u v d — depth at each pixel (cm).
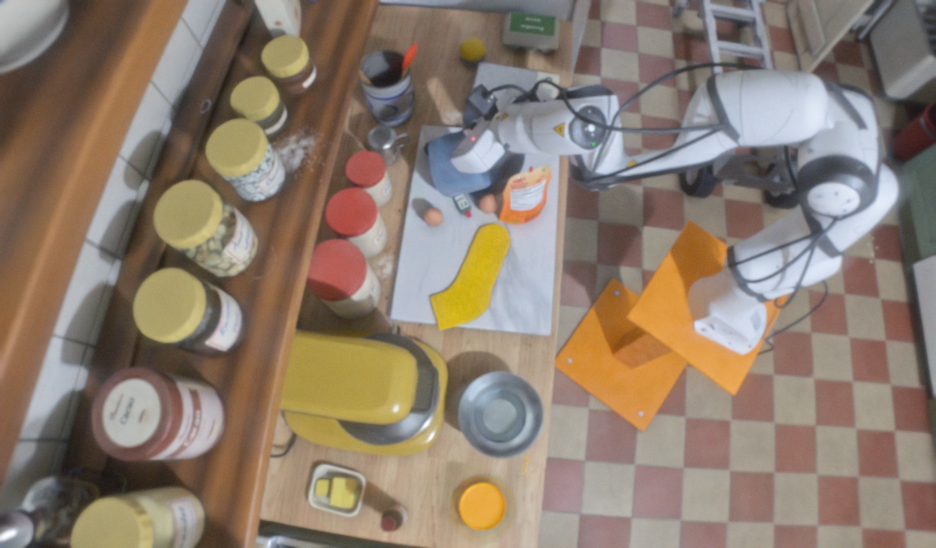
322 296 94.9
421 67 133.5
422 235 115.5
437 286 111.6
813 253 76.8
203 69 66.7
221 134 53.1
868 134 60.8
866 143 60.1
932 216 192.3
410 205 117.9
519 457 102.1
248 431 51.3
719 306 113.0
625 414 189.9
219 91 64.8
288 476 100.5
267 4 60.1
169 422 40.9
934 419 185.8
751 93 63.1
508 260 113.6
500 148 90.1
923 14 232.9
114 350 53.9
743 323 113.9
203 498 48.9
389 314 111.8
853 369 195.7
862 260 211.8
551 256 113.9
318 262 97.2
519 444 99.6
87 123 23.9
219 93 64.8
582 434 189.0
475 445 96.9
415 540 96.8
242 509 48.7
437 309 109.3
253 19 69.7
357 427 93.3
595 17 255.6
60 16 25.2
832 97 64.0
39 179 22.8
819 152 62.3
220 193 60.3
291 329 56.0
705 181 201.4
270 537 95.5
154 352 53.9
